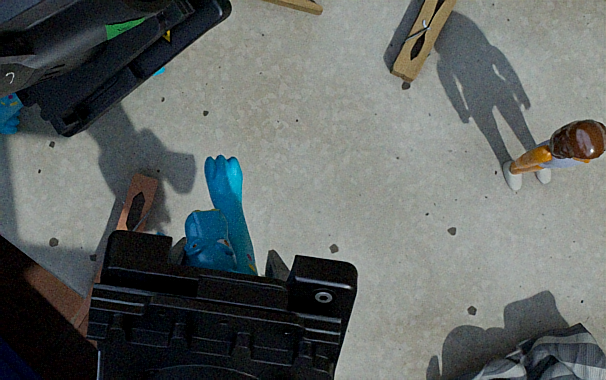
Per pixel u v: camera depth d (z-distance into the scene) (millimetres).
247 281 499
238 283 500
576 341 760
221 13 653
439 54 807
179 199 800
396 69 796
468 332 793
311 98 805
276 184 801
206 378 502
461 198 800
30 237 798
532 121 804
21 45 555
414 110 804
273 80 806
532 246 797
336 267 505
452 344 793
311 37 808
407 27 808
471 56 807
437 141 803
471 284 796
